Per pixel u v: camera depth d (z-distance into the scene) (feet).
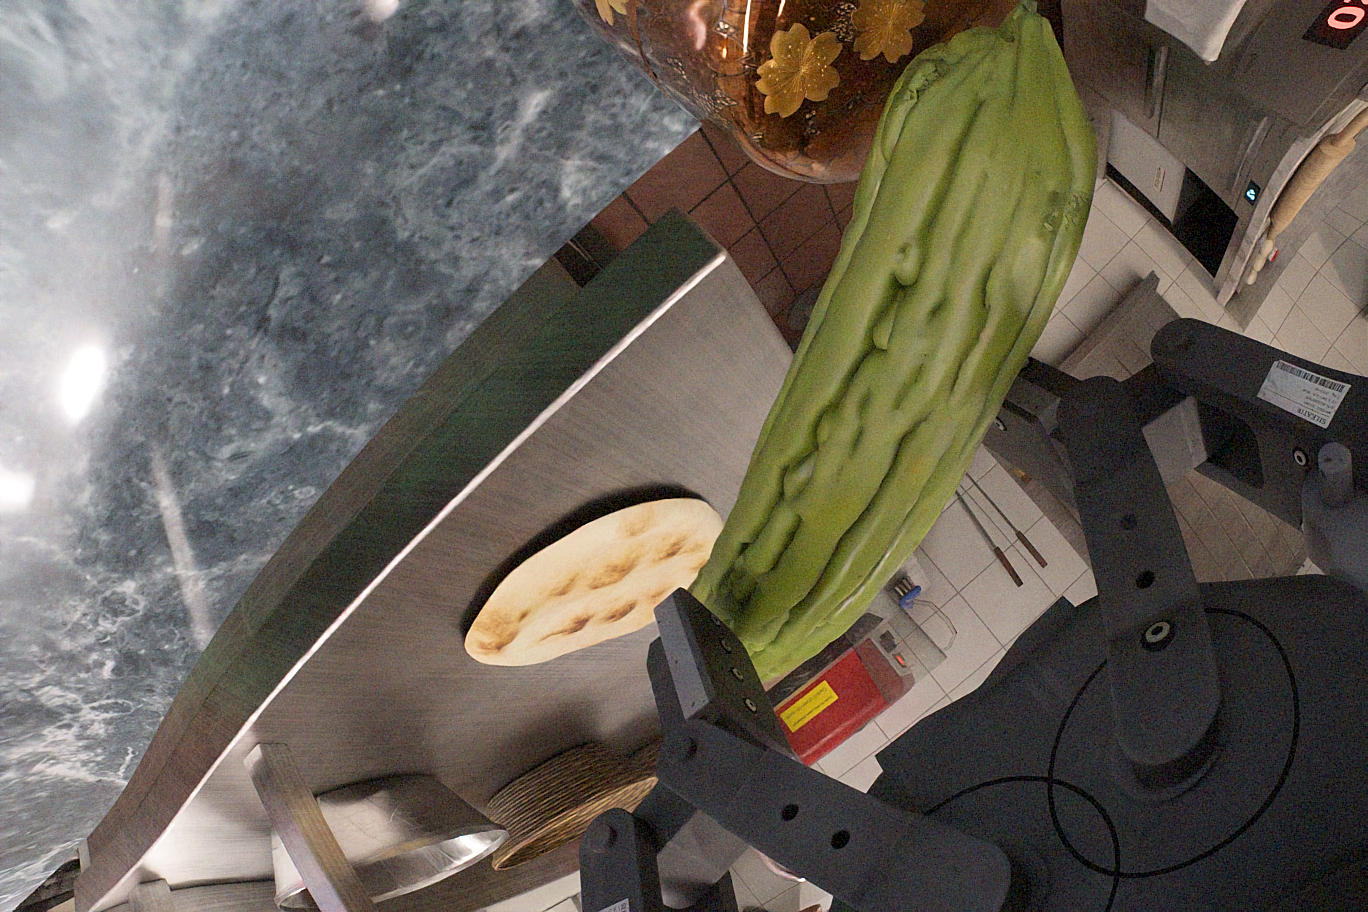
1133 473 0.259
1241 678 0.181
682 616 0.452
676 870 0.346
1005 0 0.326
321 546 1.030
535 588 1.180
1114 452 0.295
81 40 0.260
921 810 0.249
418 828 1.444
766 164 0.372
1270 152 3.674
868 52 0.314
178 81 0.304
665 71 0.345
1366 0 2.462
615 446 1.068
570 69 0.511
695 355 1.009
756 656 0.534
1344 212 5.274
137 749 0.779
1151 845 0.168
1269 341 5.619
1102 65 4.904
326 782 1.388
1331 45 2.627
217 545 0.654
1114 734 0.212
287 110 0.388
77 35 0.258
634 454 1.119
